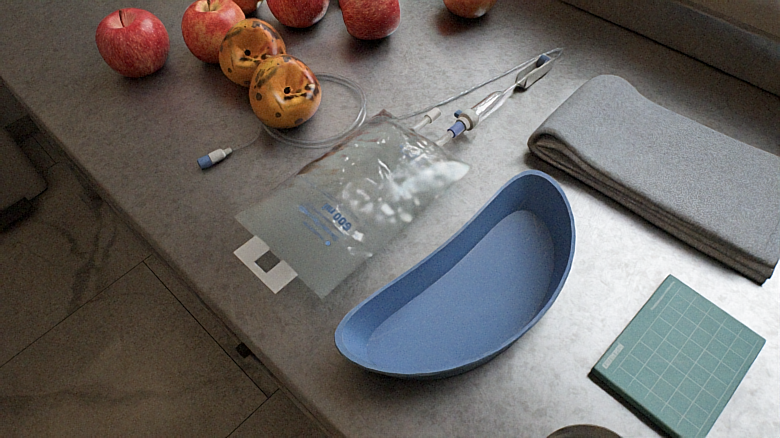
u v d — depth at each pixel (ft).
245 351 3.678
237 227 1.672
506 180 1.752
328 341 1.434
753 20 1.987
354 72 2.112
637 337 1.375
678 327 1.386
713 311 1.410
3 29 2.414
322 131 1.917
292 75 1.802
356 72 2.112
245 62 1.927
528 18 2.300
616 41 2.186
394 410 1.318
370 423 1.300
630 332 1.384
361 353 1.353
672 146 1.727
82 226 5.417
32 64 2.235
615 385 1.304
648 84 2.019
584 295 1.490
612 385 1.313
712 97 1.966
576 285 1.510
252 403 4.277
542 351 1.396
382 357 1.388
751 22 1.996
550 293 1.416
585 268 1.542
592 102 1.802
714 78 2.032
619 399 1.312
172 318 4.757
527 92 2.009
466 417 1.301
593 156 1.695
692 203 1.578
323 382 1.366
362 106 1.990
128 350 4.582
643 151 1.716
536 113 1.938
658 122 1.795
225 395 4.323
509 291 1.491
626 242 1.591
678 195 1.597
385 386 1.355
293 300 1.511
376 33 2.111
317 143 1.882
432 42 2.215
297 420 4.186
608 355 1.349
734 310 1.444
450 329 1.429
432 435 1.278
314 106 1.836
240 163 1.836
